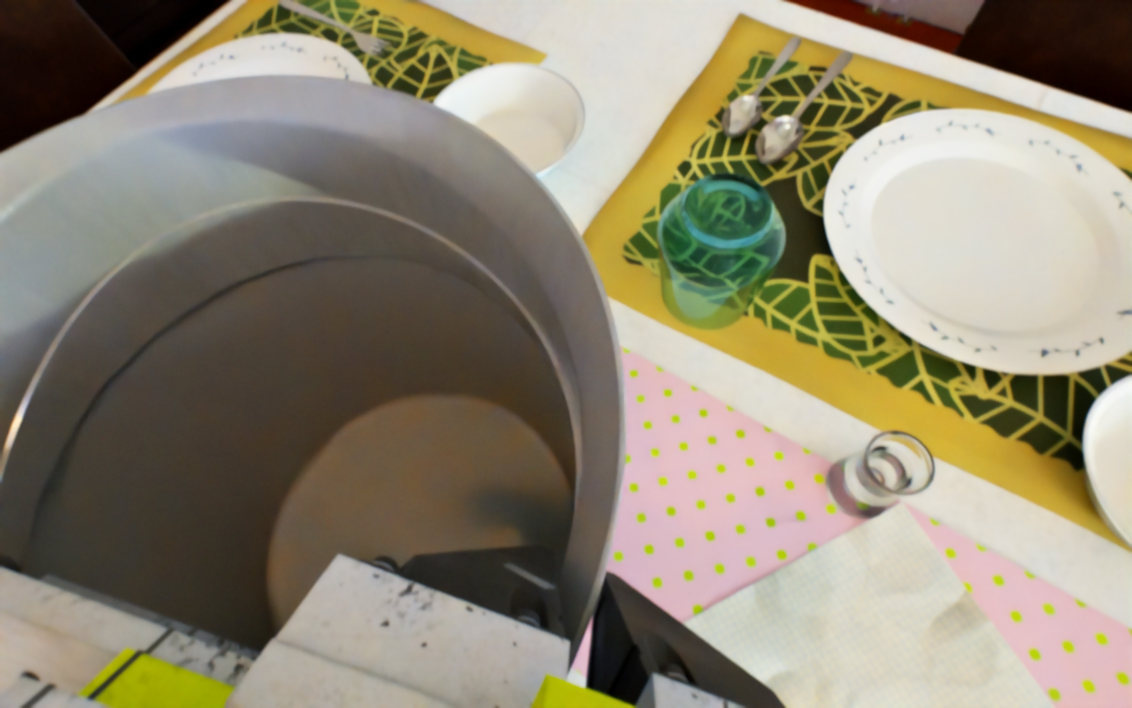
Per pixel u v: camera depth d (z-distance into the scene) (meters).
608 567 0.413
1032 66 0.784
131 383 0.305
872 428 0.446
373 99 0.230
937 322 0.462
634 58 0.640
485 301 0.312
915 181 0.534
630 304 0.504
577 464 0.237
